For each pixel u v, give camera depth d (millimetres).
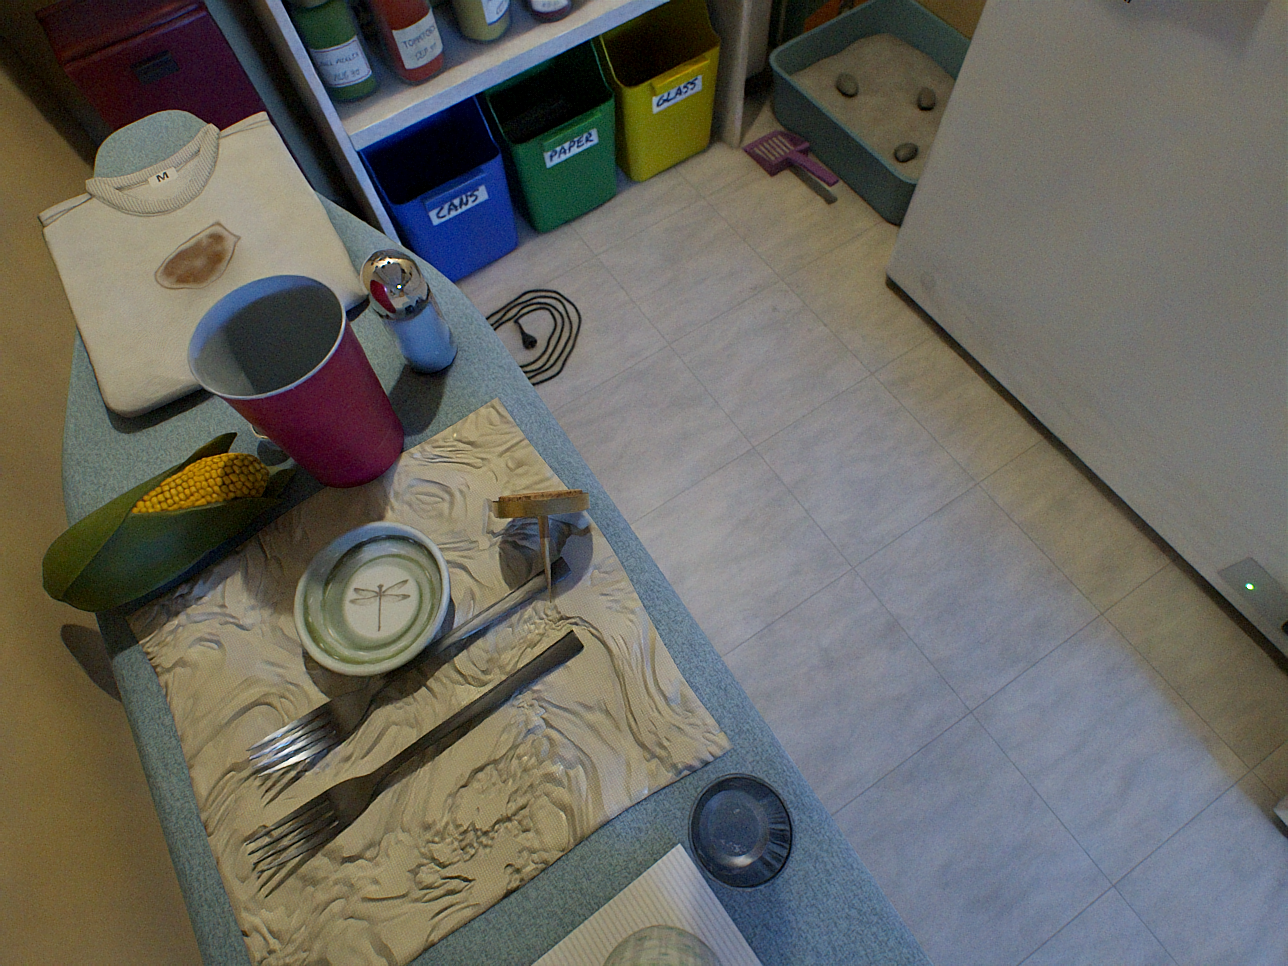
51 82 1235
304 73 1101
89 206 611
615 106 1593
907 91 1722
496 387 519
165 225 597
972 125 1156
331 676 441
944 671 1236
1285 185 830
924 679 1233
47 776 384
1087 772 1156
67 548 424
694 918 372
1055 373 1279
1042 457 1384
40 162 966
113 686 479
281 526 484
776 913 373
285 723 431
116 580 431
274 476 491
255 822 409
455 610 452
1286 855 1090
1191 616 1243
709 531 1372
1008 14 1008
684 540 1368
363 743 423
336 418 422
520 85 1694
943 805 1152
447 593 433
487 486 486
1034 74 1021
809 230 1655
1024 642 1246
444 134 1683
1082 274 1125
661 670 427
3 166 832
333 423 423
